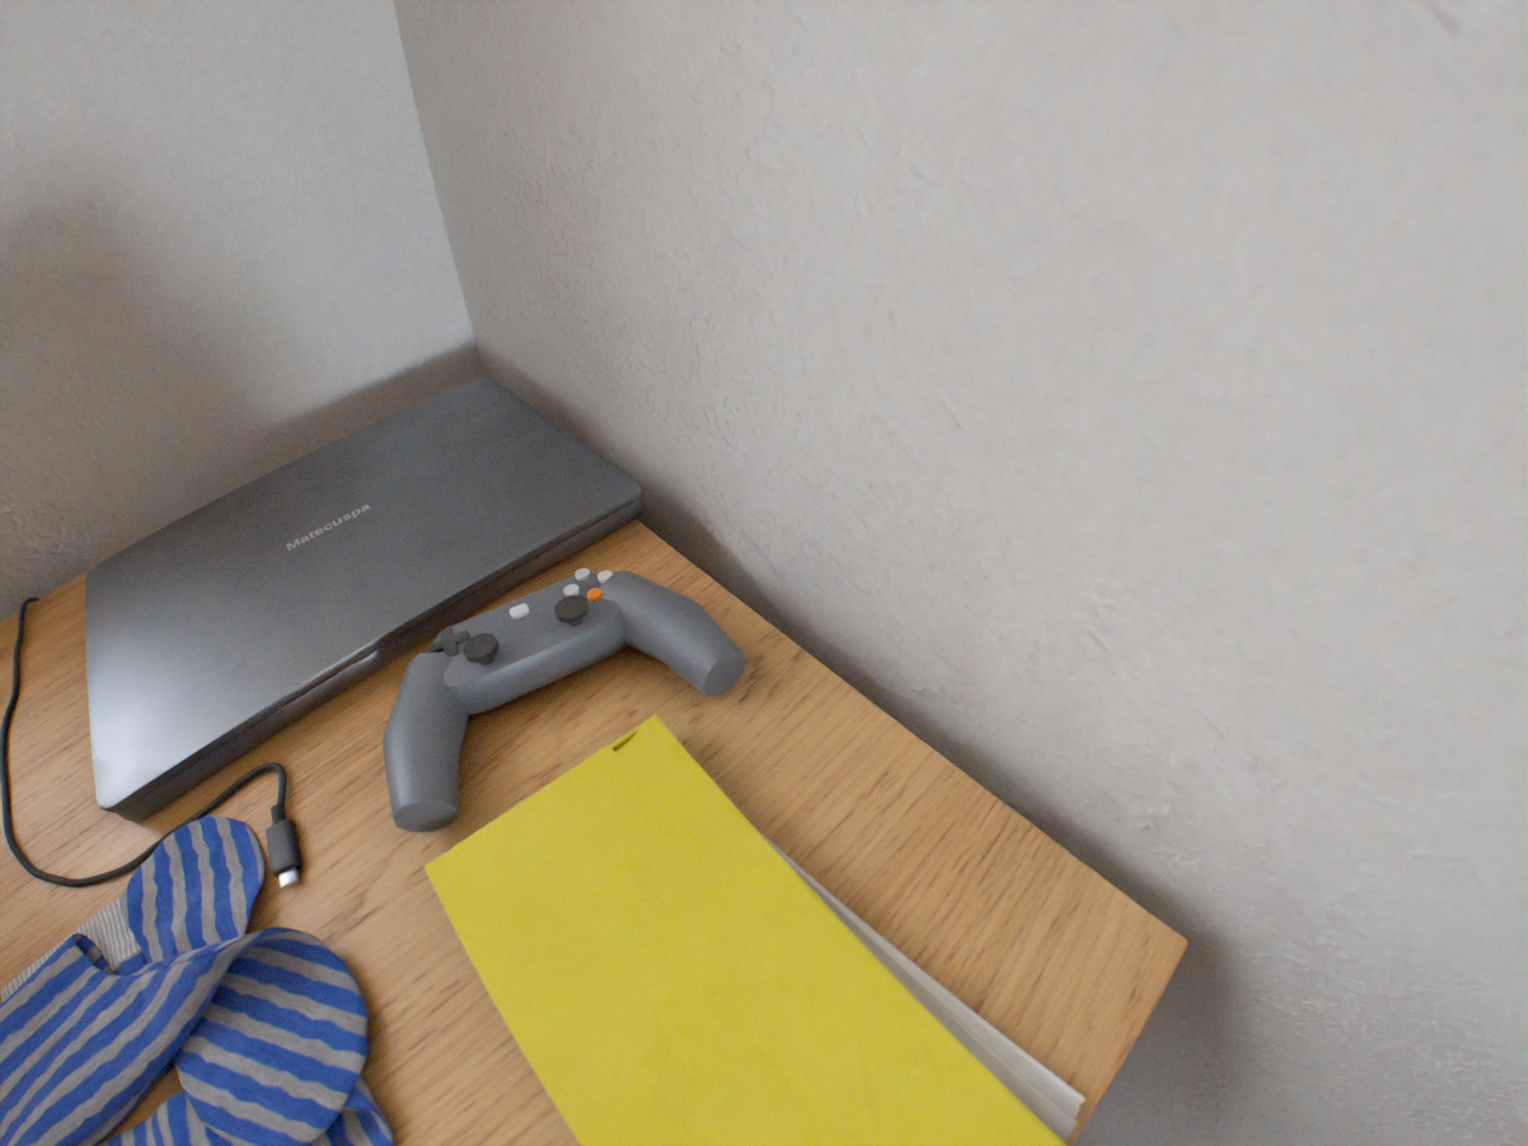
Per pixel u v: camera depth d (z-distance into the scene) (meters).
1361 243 0.105
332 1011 0.179
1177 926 0.265
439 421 0.418
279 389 0.429
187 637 0.274
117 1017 0.156
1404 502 0.124
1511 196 0.079
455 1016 0.191
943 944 0.216
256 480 0.372
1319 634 0.157
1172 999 0.296
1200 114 0.114
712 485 0.364
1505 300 0.089
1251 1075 0.275
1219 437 0.153
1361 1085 0.216
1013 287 0.174
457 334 0.520
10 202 0.232
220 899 0.200
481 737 0.272
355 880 0.221
